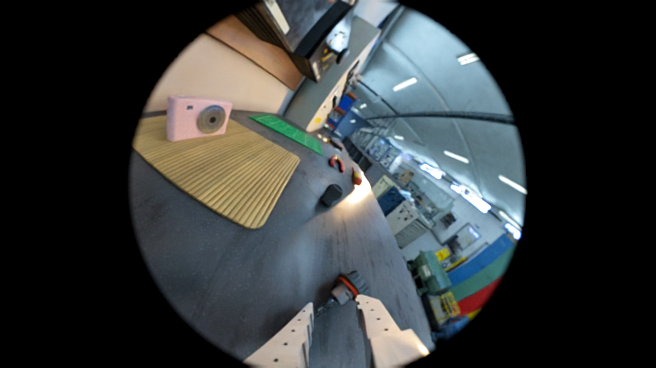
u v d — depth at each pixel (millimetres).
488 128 1503
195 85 138
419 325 91
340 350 50
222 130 168
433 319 669
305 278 96
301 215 160
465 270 1255
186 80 112
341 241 164
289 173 215
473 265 1173
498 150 1571
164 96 90
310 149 423
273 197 149
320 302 83
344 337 61
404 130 6933
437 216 4338
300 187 209
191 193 79
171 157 80
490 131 1497
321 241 144
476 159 2769
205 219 78
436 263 983
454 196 5516
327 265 121
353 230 202
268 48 214
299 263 105
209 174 107
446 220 6508
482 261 1060
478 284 903
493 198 2965
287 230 128
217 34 85
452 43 748
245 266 75
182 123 91
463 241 5944
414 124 5081
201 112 108
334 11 177
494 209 3048
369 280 131
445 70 1379
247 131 240
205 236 69
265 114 458
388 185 2259
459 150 3437
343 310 84
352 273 97
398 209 1737
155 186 56
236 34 114
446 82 1637
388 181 2320
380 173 3642
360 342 60
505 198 2141
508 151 1254
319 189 243
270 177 174
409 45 1434
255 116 360
